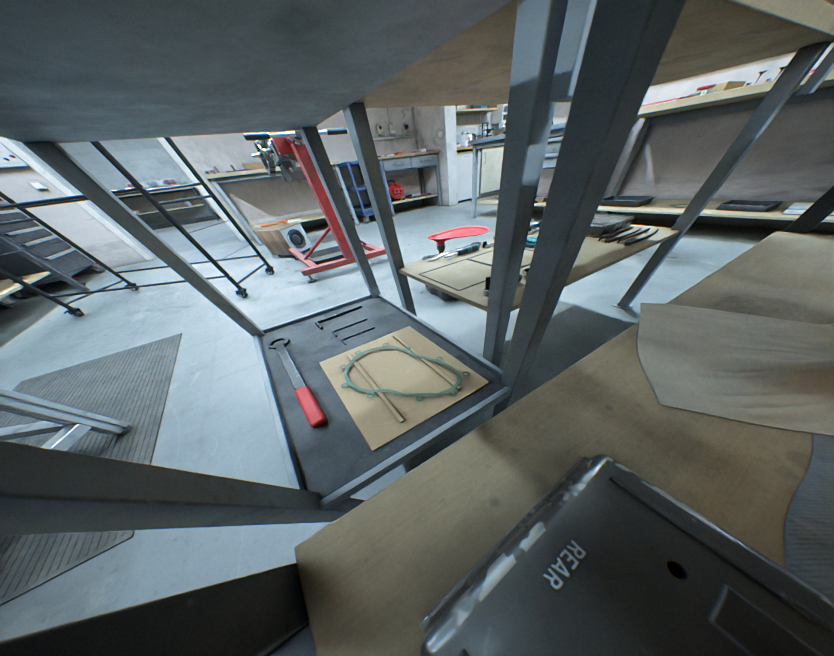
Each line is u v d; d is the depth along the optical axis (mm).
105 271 2717
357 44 191
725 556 134
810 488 186
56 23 130
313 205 3457
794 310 359
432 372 505
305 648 159
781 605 120
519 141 264
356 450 384
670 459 214
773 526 172
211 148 2617
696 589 127
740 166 1590
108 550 520
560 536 150
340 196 577
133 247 2781
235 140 2670
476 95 524
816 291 392
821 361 251
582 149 158
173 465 668
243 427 748
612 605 126
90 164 4824
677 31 324
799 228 592
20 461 108
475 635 122
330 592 168
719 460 209
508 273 400
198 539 519
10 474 103
